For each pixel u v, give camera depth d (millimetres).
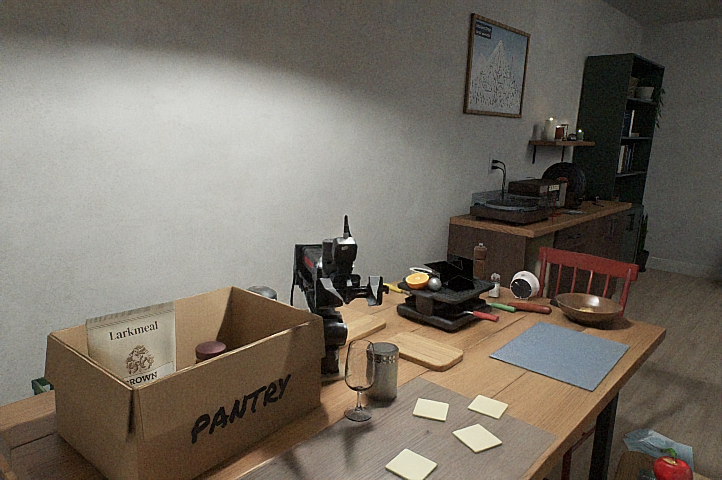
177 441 819
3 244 1391
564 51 3892
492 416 1065
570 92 4115
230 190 1887
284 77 1985
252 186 1958
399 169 2625
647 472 1270
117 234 1608
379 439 978
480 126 3160
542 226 2838
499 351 1385
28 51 1361
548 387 1208
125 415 752
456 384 1203
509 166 3545
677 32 5021
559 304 1647
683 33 4991
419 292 1540
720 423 2502
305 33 2026
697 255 5141
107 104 1524
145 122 1615
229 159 1862
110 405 780
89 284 1572
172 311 1016
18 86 1357
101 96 1508
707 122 4950
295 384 1017
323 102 2158
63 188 1474
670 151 5178
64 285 1520
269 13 1888
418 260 2898
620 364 1349
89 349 917
